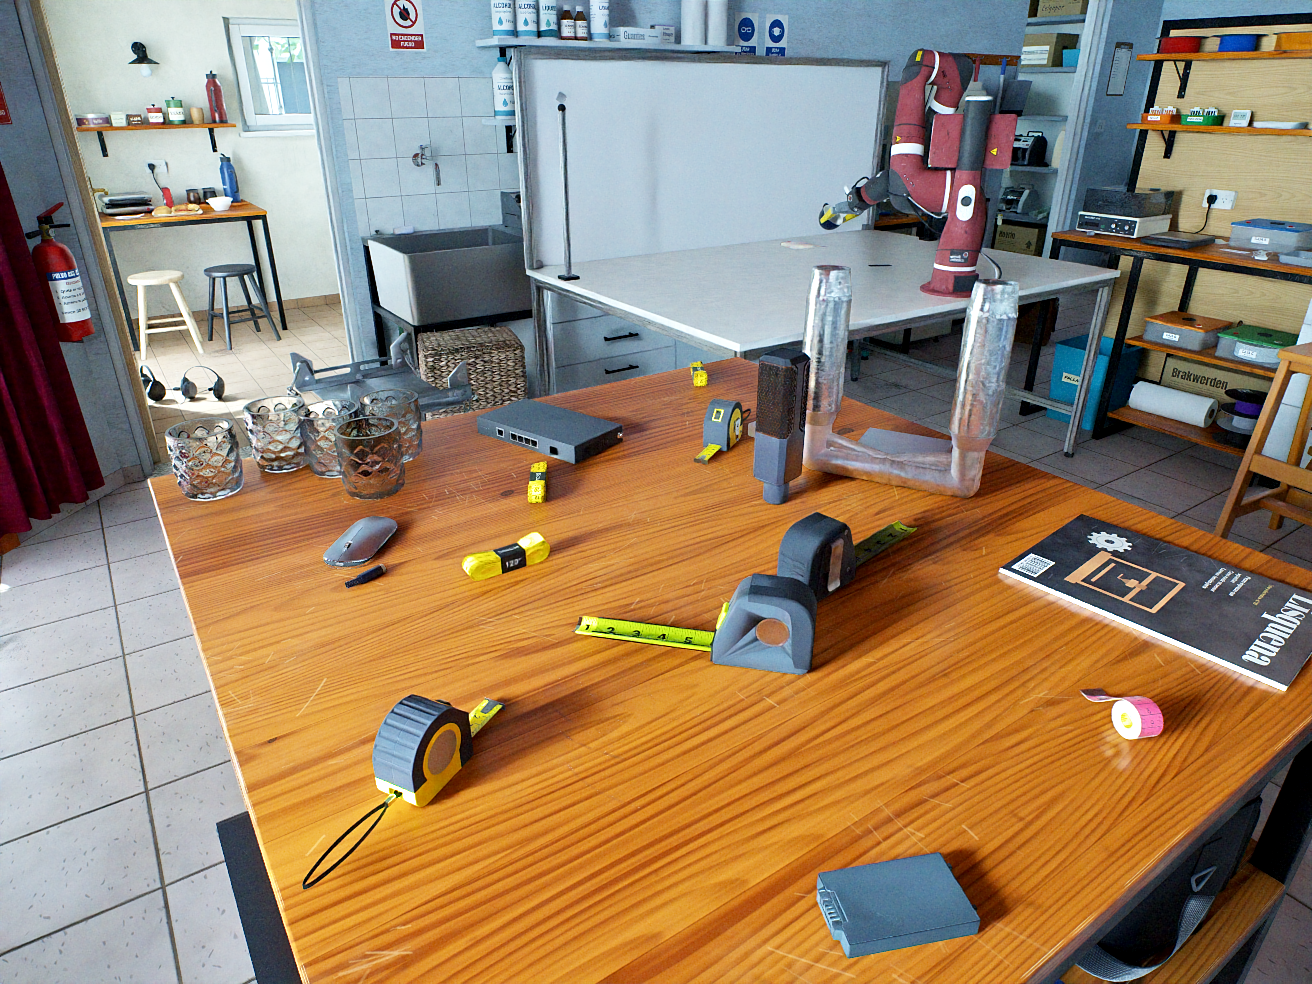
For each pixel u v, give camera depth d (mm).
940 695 735
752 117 3571
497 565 914
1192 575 906
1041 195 7113
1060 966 551
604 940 522
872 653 791
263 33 5355
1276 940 1512
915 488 1104
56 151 2845
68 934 1524
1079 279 3079
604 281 3011
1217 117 3416
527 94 2998
